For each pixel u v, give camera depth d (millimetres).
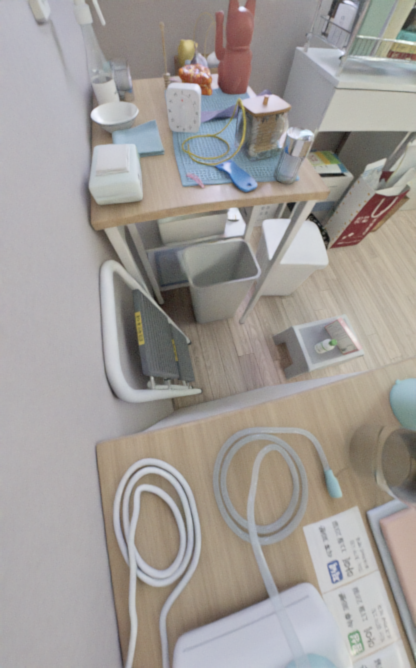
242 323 1030
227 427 201
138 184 286
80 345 213
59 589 108
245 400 440
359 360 989
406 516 163
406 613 143
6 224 135
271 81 914
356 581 155
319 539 166
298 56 719
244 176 328
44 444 131
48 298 172
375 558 162
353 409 209
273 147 359
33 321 148
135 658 136
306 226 859
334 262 1198
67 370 180
